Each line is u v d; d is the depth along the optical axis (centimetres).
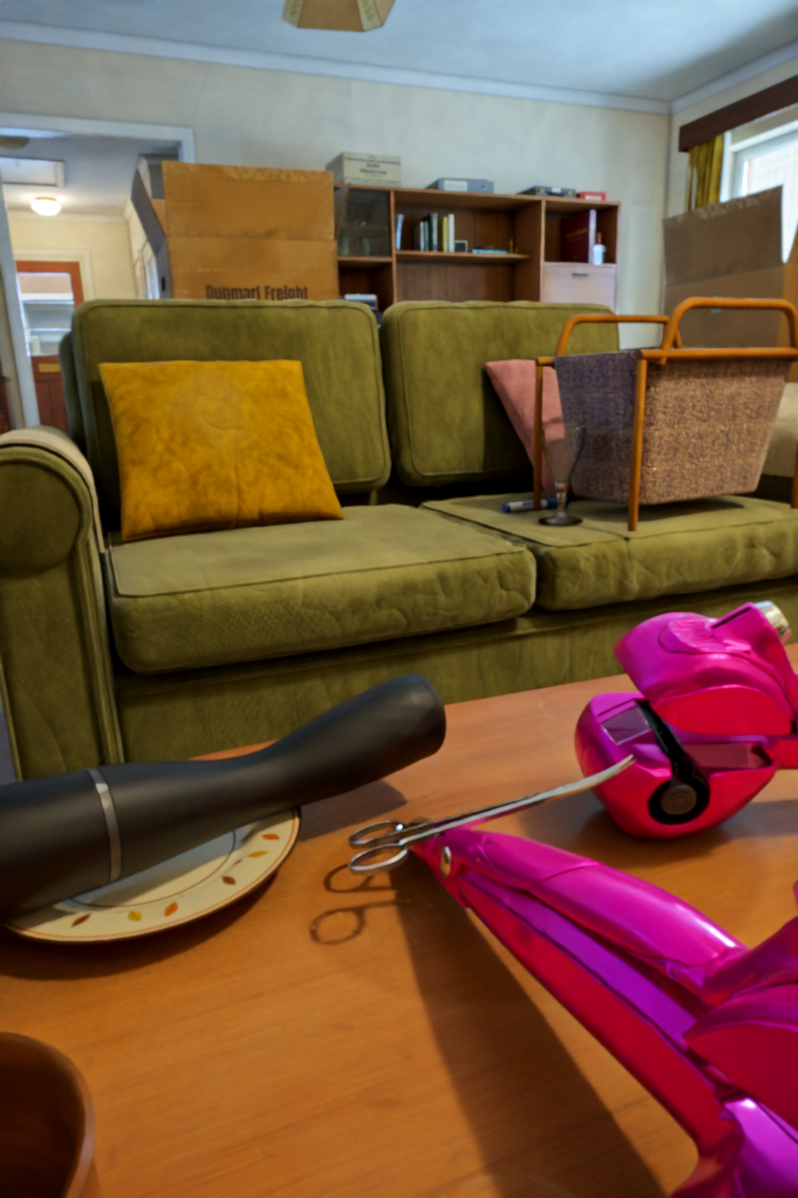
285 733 111.0
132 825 36.0
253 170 177.2
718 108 507.8
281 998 32.5
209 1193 24.7
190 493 129.1
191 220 176.4
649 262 568.2
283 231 184.1
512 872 30.5
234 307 152.6
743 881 39.1
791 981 18.5
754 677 38.5
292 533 127.8
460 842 35.3
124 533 126.5
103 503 149.0
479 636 119.6
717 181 496.3
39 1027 31.4
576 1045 29.8
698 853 41.5
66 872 34.3
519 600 116.4
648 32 428.6
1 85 401.5
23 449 89.1
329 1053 29.8
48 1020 31.8
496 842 33.0
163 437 131.7
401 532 126.5
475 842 34.3
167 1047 30.3
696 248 264.1
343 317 159.7
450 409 168.1
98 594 97.0
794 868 39.9
